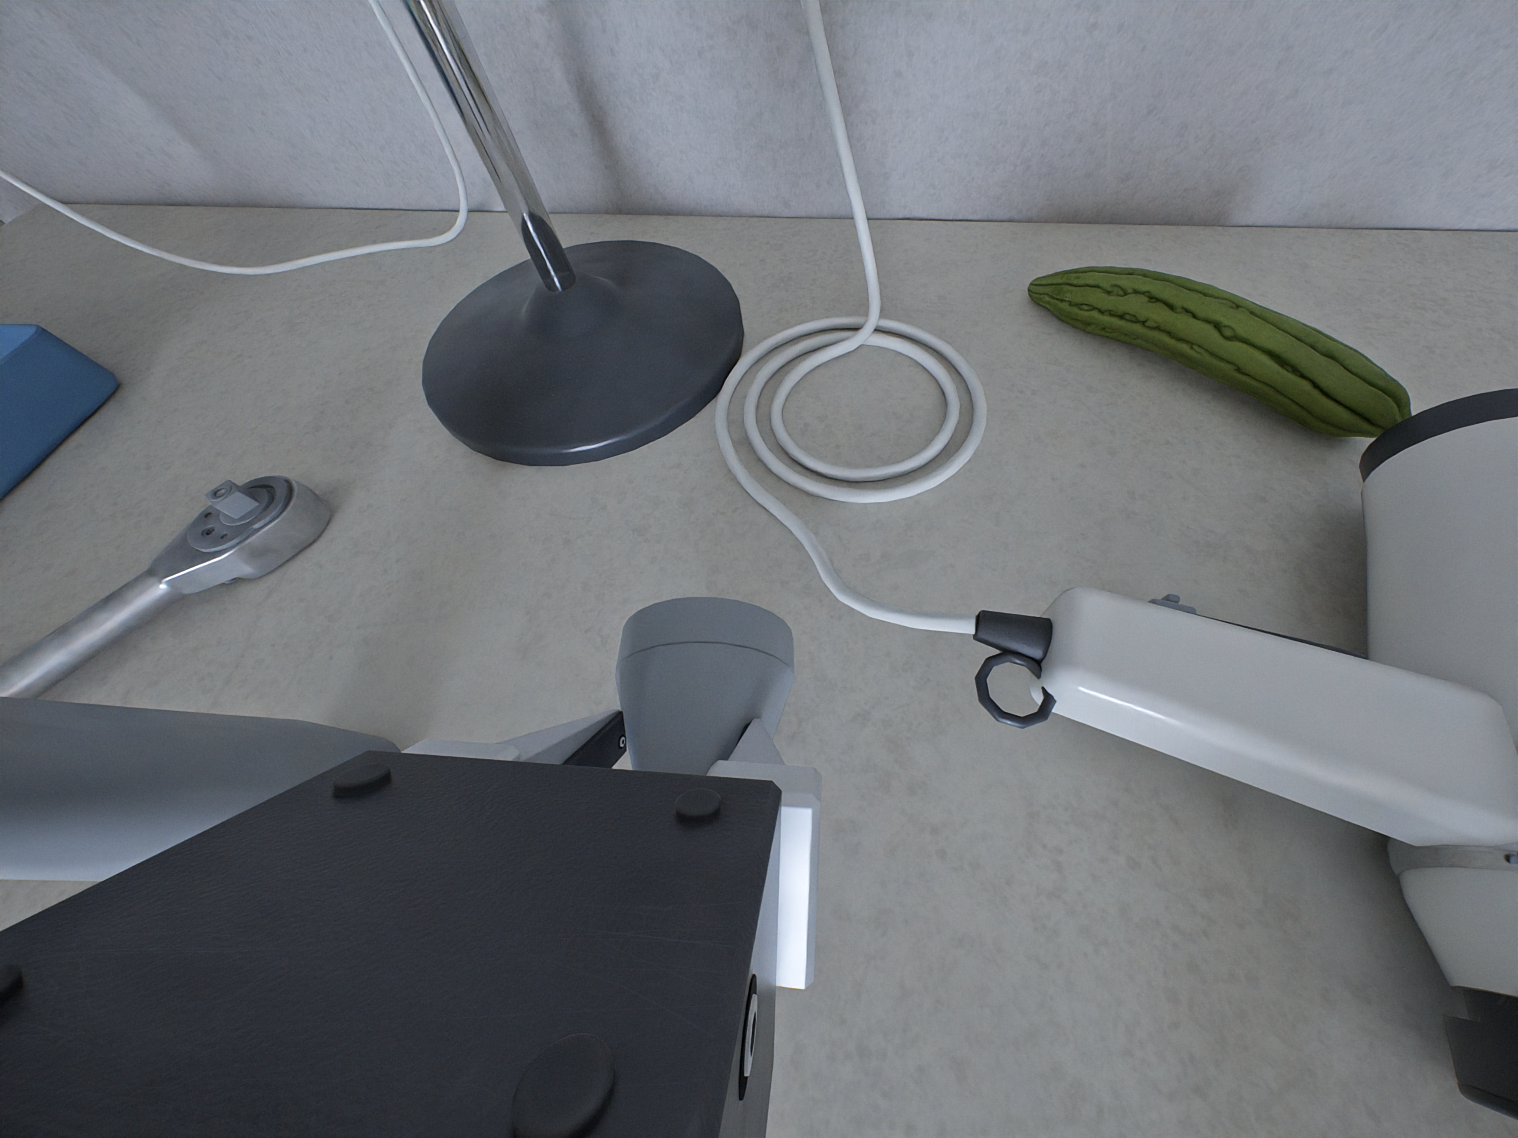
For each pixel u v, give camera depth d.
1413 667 0.150
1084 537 0.224
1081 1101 0.138
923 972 0.154
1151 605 0.152
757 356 0.289
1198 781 0.174
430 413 0.288
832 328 0.300
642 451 0.264
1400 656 0.156
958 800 0.176
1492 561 0.146
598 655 0.210
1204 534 0.221
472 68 0.193
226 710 0.208
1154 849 0.165
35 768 0.094
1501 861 0.118
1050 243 0.333
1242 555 0.215
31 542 0.258
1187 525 0.224
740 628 0.149
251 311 0.348
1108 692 0.140
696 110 0.322
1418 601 0.157
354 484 0.265
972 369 0.270
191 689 0.213
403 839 0.056
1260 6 0.250
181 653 0.222
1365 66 0.262
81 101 0.373
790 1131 0.139
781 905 0.081
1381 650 0.164
